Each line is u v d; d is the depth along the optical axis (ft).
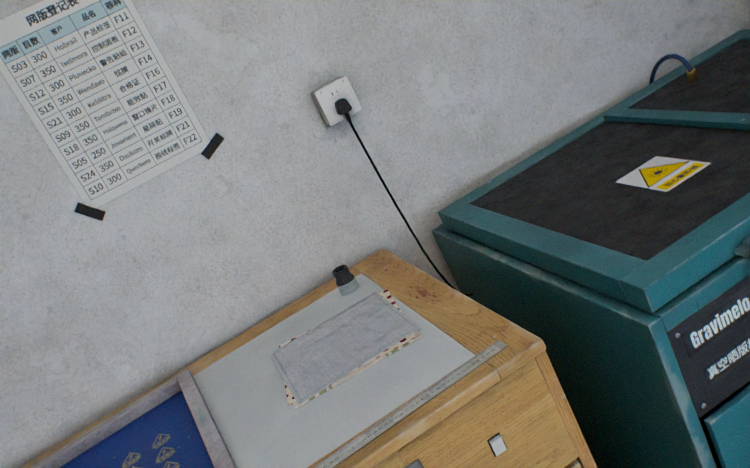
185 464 4.311
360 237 6.053
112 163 5.295
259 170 5.674
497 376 3.775
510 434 3.905
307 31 5.618
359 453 3.653
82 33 5.085
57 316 5.351
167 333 5.646
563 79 6.452
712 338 3.814
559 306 4.526
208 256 5.652
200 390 5.130
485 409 3.824
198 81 5.408
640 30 6.637
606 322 4.060
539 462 4.003
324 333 5.027
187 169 5.488
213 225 5.625
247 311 5.833
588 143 5.795
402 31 5.876
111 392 5.577
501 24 6.160
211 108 5.472
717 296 3.779
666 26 6.725
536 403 3.929
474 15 6.063
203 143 5.489
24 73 5.005
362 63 5.808
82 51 5.104
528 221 4.990
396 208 6.119
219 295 5.734
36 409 5.412
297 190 5.804
